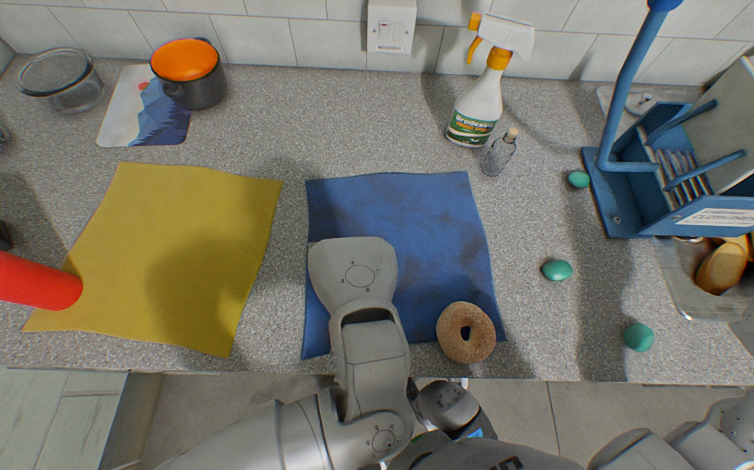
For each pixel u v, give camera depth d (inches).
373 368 8.67
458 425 23.73
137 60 27.21
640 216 21.99
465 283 19.96
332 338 9.86
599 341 18.80
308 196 22.16
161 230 20.74
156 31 24.98
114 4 23.23
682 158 23.47
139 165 22.74
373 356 8.77
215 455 8.32
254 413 9.18
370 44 24.11
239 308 18.82
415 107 26.06
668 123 19.55
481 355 17.37
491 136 25.05
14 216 20.83
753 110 15.93
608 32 24.18
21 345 17.64
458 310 18.13
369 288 10.70
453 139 24.21
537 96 27.07
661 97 27.40
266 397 48.64
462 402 24.53
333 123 25.05
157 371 24.86
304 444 8.61
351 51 26.09
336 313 10.12
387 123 25.24
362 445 8.76
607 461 10.29
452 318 17.94
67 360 17.41
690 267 28.28
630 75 14.20
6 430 27.38
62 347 17.67
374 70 27.64
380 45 24.14
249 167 23.06
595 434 48.10
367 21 23.88
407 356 9.34
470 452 13.74
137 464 43.70
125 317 18.39
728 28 23.70
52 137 23.57
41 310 18.39
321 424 9.12
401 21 22.51
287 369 17.60
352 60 26.82
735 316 19.55
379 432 8.87
